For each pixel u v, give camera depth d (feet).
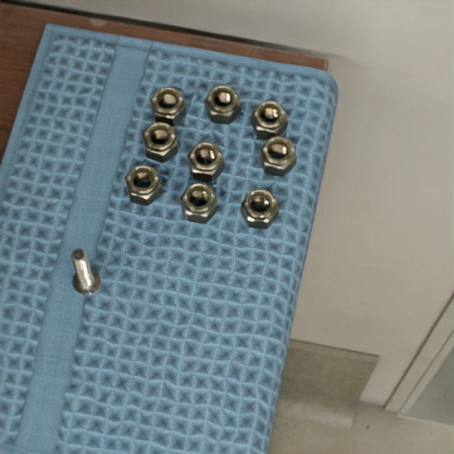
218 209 2.063
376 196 3.026
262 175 2.091
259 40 2.422
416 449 4.966
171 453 1.879
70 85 2.165
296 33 2.367
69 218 2.052
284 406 5.026
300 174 2.092
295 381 4.830
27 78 2.181
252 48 2.214
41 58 2.189
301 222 2.061
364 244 3.349
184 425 1.898
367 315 3.933
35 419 1.900
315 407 5.012
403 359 4.326
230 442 1.879
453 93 2.459
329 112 2.178
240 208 2.044
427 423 5.014
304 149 2.112
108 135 2.122
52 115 2.138
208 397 1.915
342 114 2.649
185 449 1.880
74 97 2.154
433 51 2.322
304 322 4.143
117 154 2.106
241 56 2.195
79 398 1.917
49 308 1.982
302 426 5.004
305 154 2.108
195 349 1.954
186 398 1.918
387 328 4.021
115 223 2.049
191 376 1.934
